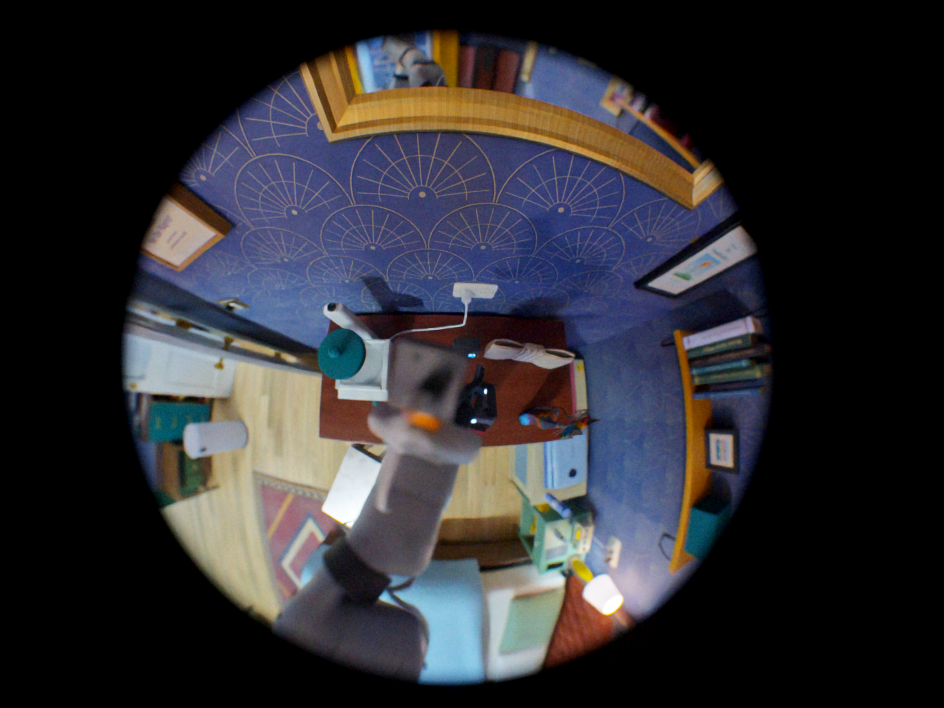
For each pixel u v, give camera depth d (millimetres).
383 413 137
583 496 1071
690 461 360
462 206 297
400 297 642
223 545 1086
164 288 335
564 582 866
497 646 648
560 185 231
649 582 392
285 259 387
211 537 1081
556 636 653
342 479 596
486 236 370
